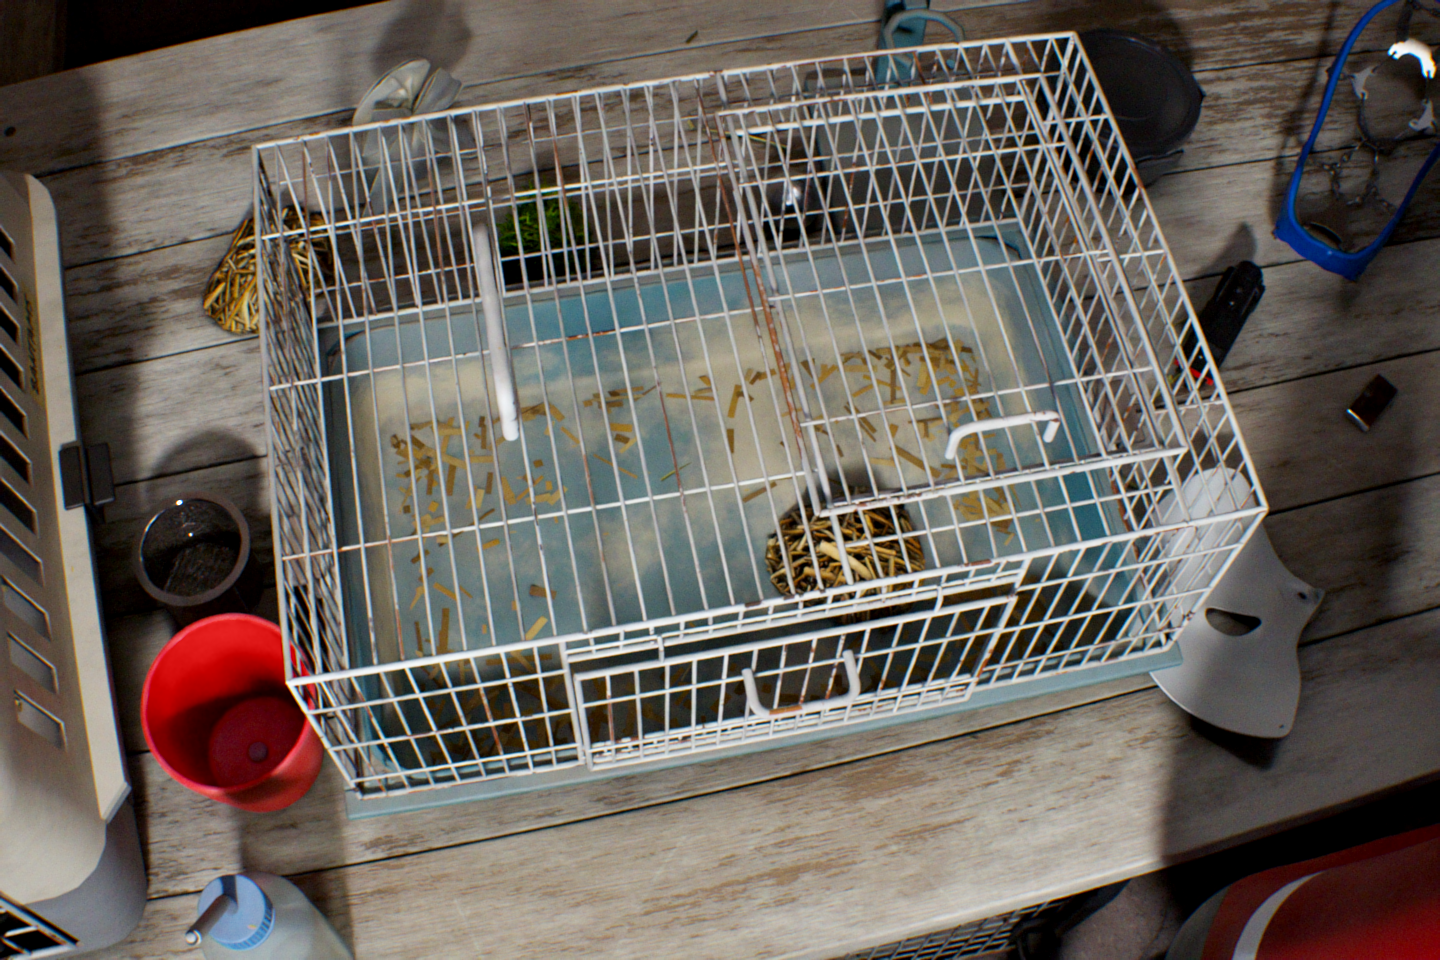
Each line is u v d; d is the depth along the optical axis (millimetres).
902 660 1002
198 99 1212
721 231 1158
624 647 744
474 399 1082
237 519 975
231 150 1188
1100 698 997
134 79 1222
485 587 730
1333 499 1072
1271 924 650
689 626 1010
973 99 864
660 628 1009
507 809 955
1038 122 866
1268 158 1211
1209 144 1212
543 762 883
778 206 1129
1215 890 1720
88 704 825
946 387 1096
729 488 1056
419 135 1137
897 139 1188
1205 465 1077
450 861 938
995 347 1101
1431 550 1049
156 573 996
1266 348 1123
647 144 1195
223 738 962
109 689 830
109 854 806
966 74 884
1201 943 735
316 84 1219
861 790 965
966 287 1091
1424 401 1106
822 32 1254
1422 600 1031
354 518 970
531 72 1227
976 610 1019
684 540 1038
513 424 751
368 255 1143
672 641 746
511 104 864
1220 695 987
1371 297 1148
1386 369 1118
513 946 914
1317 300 1145
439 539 1033
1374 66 1263
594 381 1091
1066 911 1699
